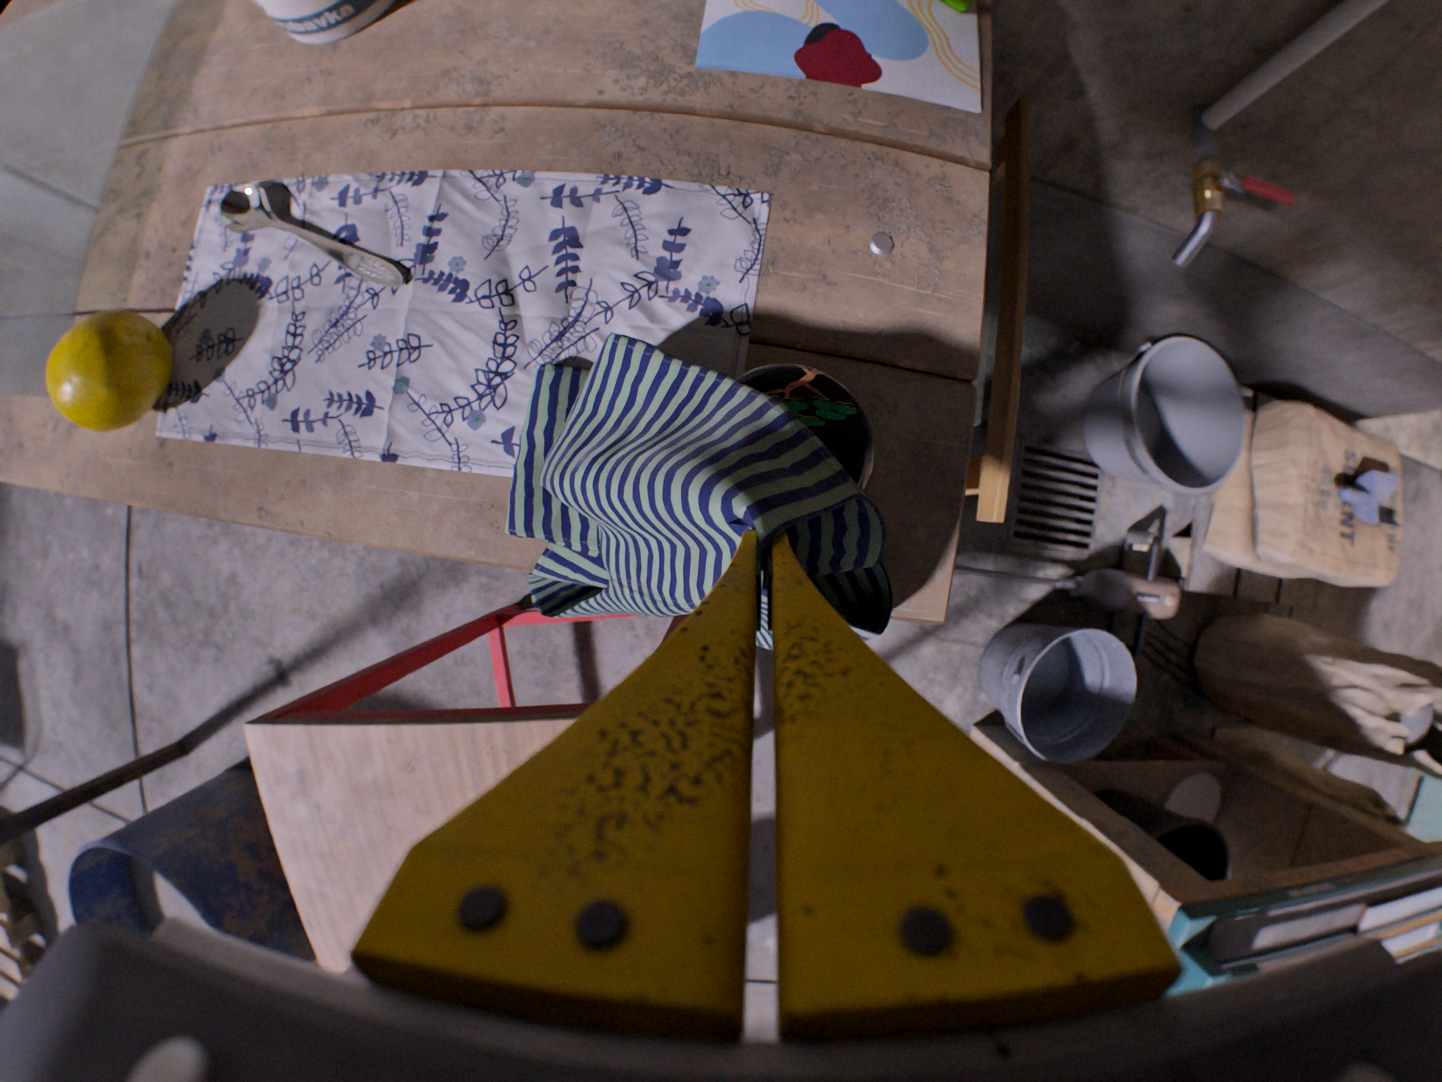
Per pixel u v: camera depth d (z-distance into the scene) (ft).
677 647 0.269
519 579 3.731
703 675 0.245
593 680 3.793
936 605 0.993
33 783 3.645
